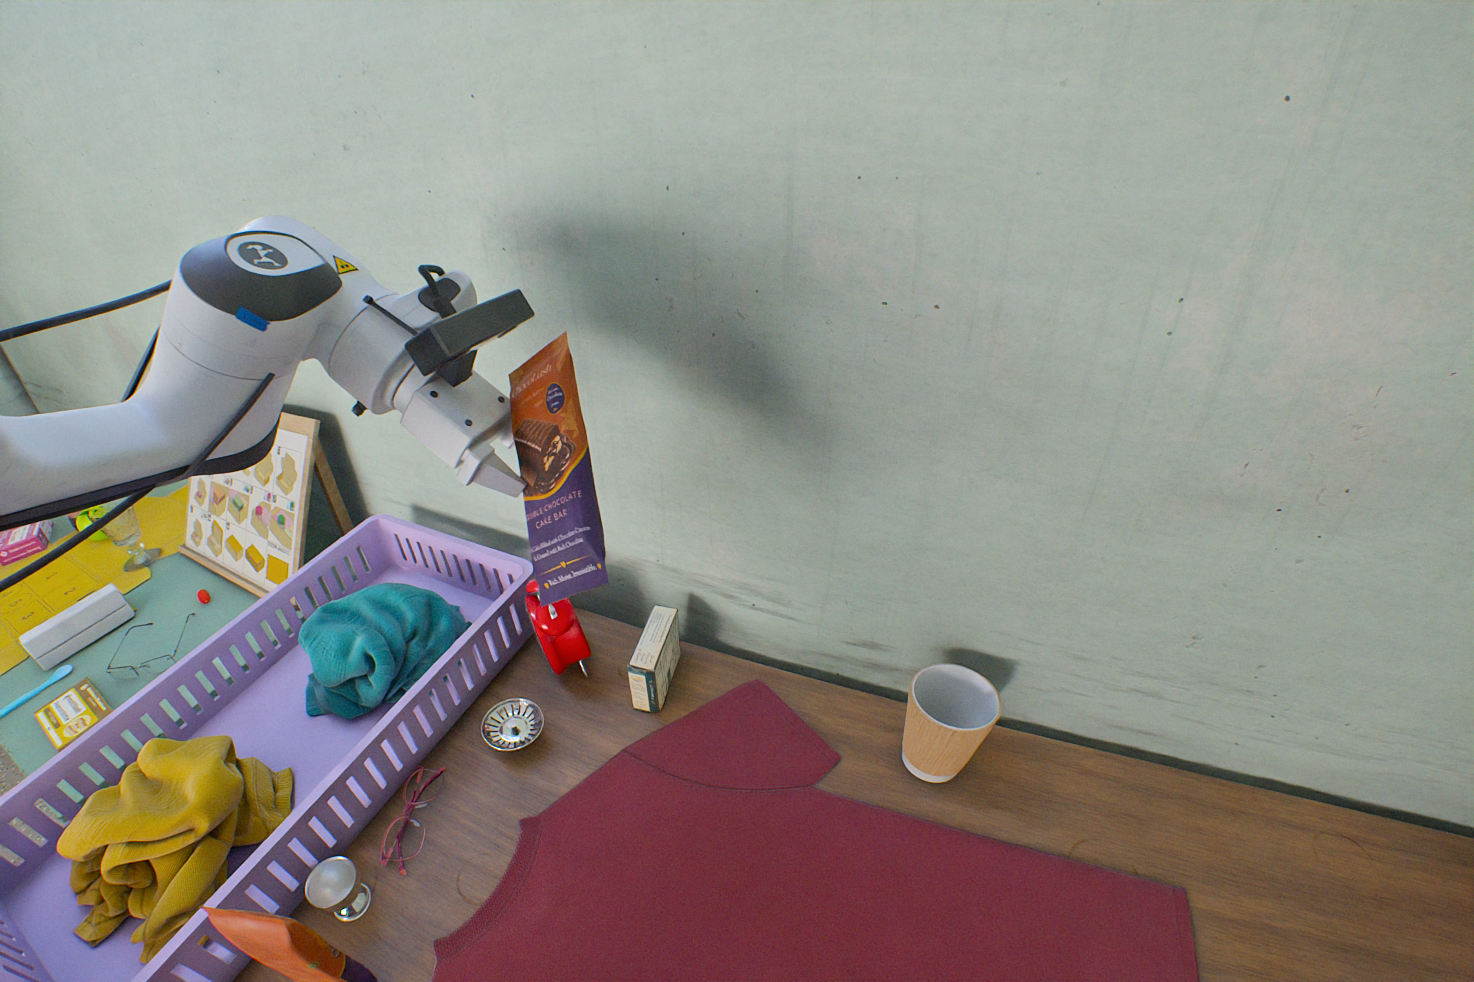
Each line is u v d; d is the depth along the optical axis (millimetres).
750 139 501
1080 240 436
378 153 661
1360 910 469
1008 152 425
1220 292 408
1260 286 393
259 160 746
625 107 525
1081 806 606
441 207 667
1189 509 503
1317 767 572
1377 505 426
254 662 778
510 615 816
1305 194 351
